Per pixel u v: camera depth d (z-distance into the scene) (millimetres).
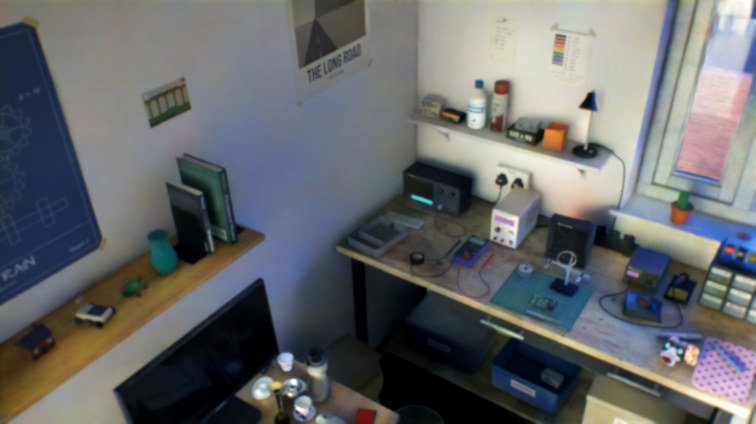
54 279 1612
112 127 1616
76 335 1558
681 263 2470
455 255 2480
